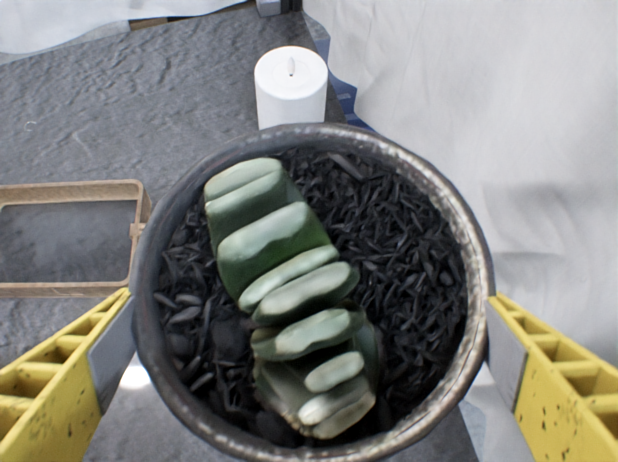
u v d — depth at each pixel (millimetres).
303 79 480
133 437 409
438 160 426
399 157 142
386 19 430
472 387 401
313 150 147
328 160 148
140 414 419
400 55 449
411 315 125
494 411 405
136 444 406
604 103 197
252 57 621
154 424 415
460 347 122
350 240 136
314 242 129
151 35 638
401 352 121
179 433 413
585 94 207
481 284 125
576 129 219
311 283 113
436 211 140
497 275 355
